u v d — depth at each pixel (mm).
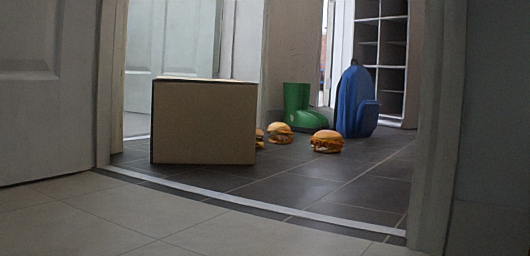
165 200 913
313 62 2741
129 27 2656
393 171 1331
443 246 656
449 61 638
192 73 2358
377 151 1702
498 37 608
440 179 656
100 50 1129
